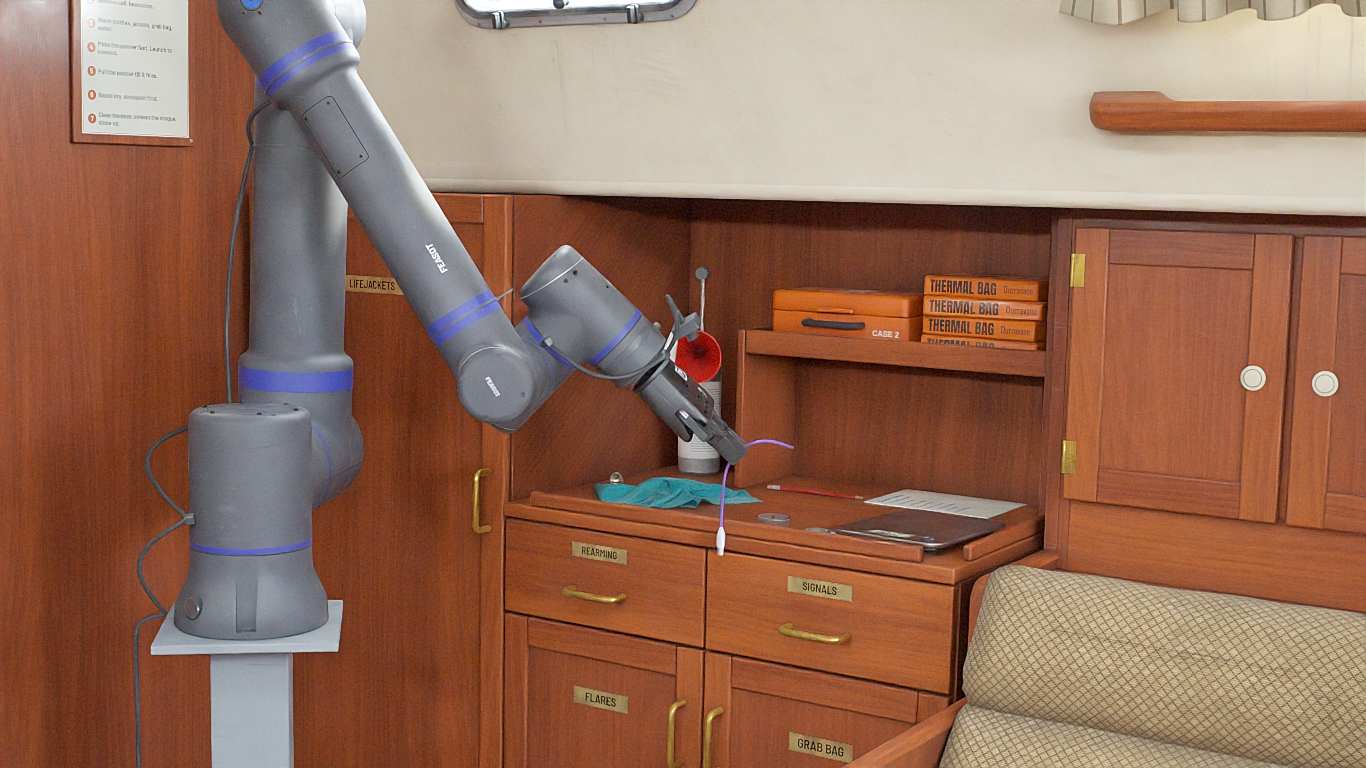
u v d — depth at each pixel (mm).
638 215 2896
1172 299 2311
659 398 2343
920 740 2092
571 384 2776
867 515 2609
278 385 2342
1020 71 2233
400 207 2183
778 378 2892
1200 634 2020
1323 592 2246
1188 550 2340
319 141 2192
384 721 2843
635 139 2592
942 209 2768
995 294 2574
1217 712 1984
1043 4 2191
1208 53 2095
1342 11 1931
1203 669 2000
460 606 2730
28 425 2602
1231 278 2266
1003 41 2234
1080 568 2428
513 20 2644
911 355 2629
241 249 2932
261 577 2202
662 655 2516
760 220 2954
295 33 2159
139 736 2275
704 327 3035
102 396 2713
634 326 2334
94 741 2753
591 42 2586
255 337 2368
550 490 2752
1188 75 2116
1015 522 2577
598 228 2803
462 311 2189
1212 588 2327
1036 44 2211
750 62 2447
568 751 2636
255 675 2243
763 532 2402
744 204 2969
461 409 2694
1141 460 2354
